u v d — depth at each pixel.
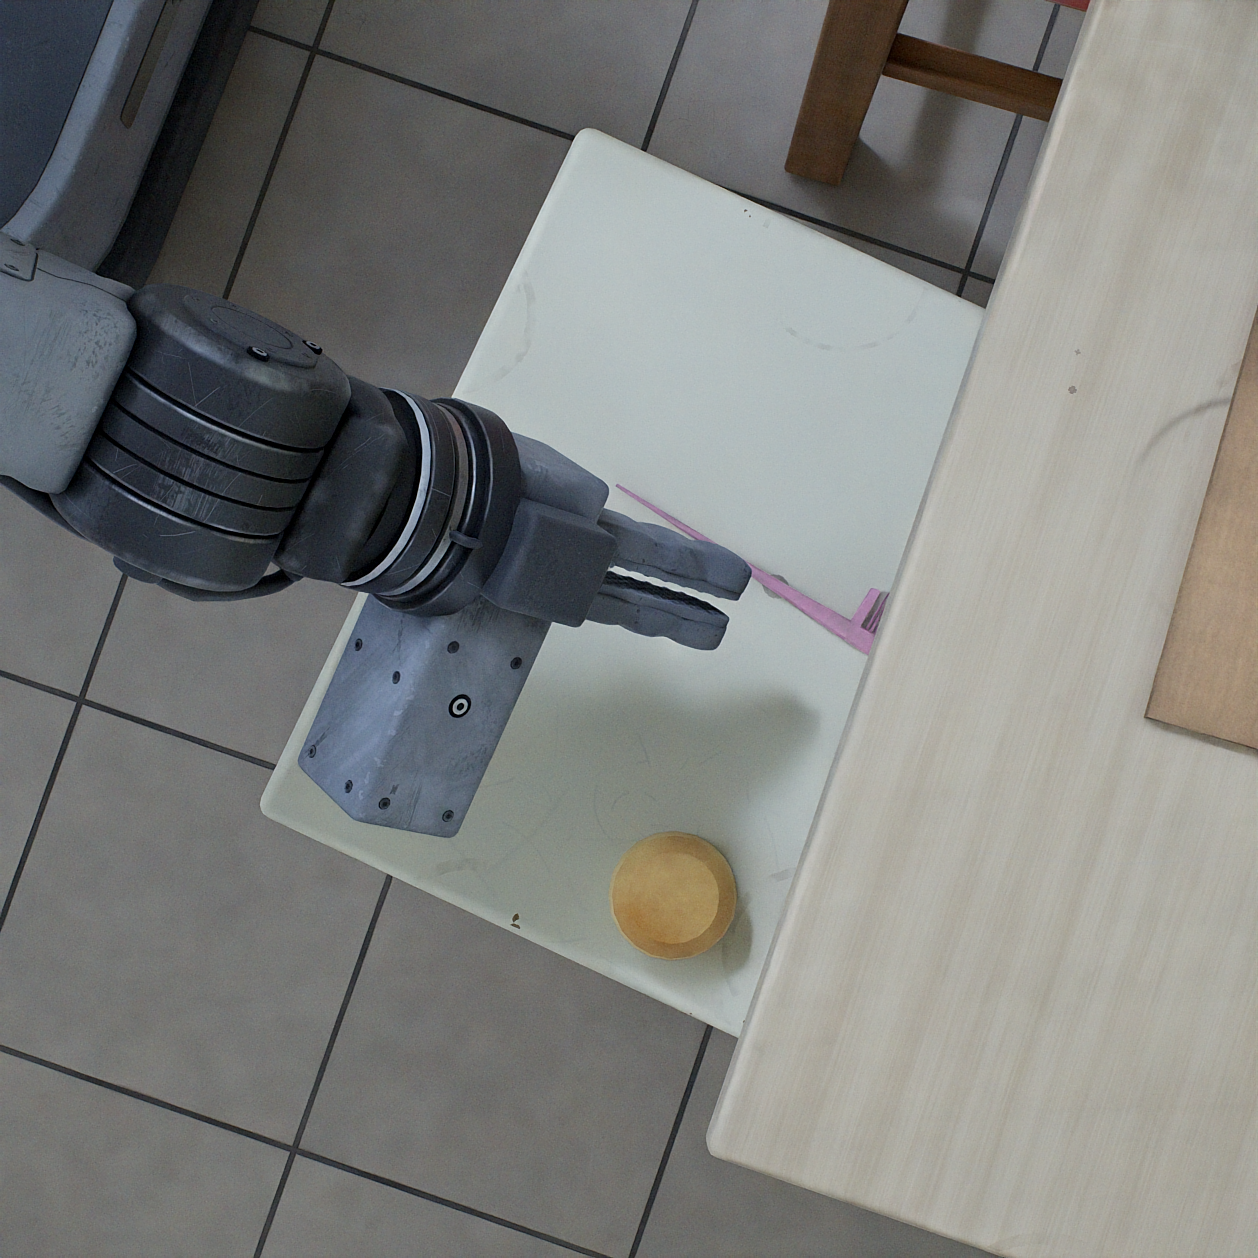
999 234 1.413
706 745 0.945
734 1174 1.379
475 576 0.751
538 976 1.385
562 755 0.944
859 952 0.642
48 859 1.388
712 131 1.416
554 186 0.960
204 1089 1.380
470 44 1.418
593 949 0.940
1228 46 0.658
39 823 1.389
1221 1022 0.642
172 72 1.244
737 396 0.953
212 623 1.396
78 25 1.154
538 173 1.414
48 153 1.150
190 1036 1.382
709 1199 1.378
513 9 1.419
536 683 0.946
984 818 0.644
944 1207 0.638
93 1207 1.376
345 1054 1.382
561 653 0.946
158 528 0.689
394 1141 1.379
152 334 0.682
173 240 1.410
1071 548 0.649
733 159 1.415
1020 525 0.649
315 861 1.389
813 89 1.239
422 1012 1.384
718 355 0.954
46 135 1.151
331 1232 1.376
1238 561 0.644
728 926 0.919
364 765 0.778
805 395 0.953
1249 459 0.646
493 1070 1.382
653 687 0.946
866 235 1.413
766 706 0.946
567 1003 1.385
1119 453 0.651
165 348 0.679
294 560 0.732
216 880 1.387
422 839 0.942
